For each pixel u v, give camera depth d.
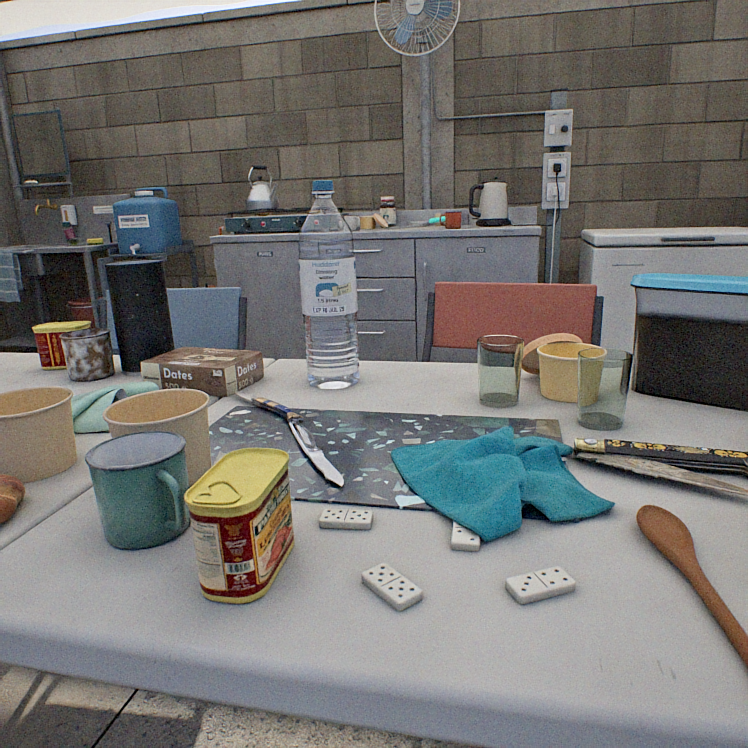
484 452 0.602
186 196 3.875
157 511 0.501
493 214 2.950
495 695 0.345
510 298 1.445
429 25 2.870
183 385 0.937
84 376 1.024
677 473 0.583
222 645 0.391
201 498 0.423
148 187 3.566
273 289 3.109
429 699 0.351
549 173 2.792
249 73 3.559
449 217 2.844
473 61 3.271
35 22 3.712
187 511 0.532
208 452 0.635
